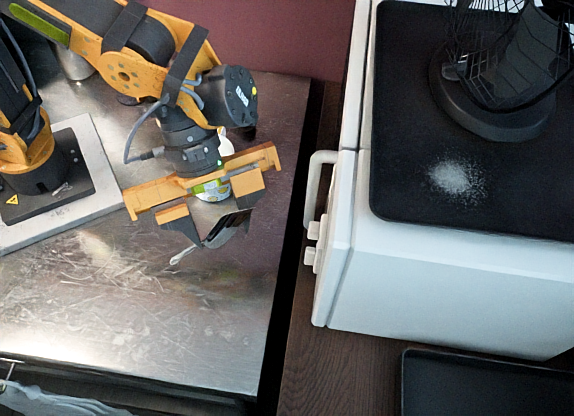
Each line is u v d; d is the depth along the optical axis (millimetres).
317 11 832
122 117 891
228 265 745
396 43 608
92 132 849
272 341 1486
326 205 732
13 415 1360
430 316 583
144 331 689
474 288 498
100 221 778
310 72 953
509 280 470
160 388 972
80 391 1266
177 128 518
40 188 769
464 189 497
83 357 668
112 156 845
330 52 903
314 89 990
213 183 548
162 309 706
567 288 466
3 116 618
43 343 677
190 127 521
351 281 530
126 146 517
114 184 795
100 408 792
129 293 718
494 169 511
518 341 610
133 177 824
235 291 723
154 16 472
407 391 654
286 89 939
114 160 841
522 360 683
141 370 662
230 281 731
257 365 669
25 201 756
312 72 952
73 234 765
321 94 999
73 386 1272
